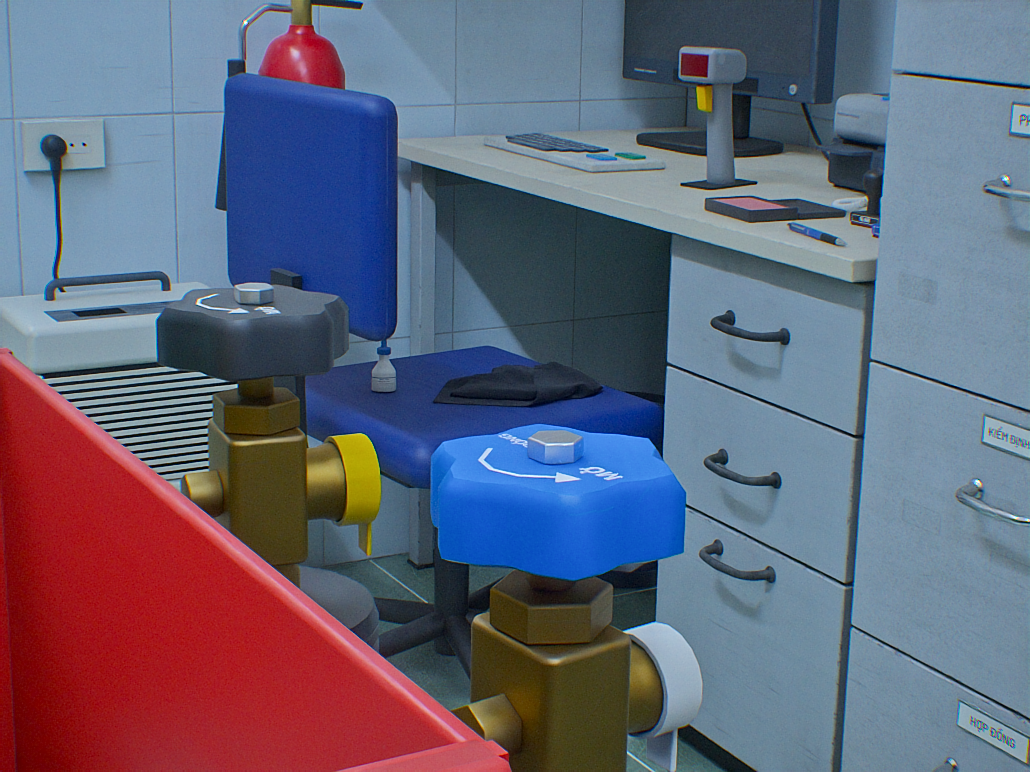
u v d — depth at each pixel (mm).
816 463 2085
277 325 544
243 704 205
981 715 1836
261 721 200
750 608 2233
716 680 2318
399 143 2916
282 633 192
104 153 2732
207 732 218
